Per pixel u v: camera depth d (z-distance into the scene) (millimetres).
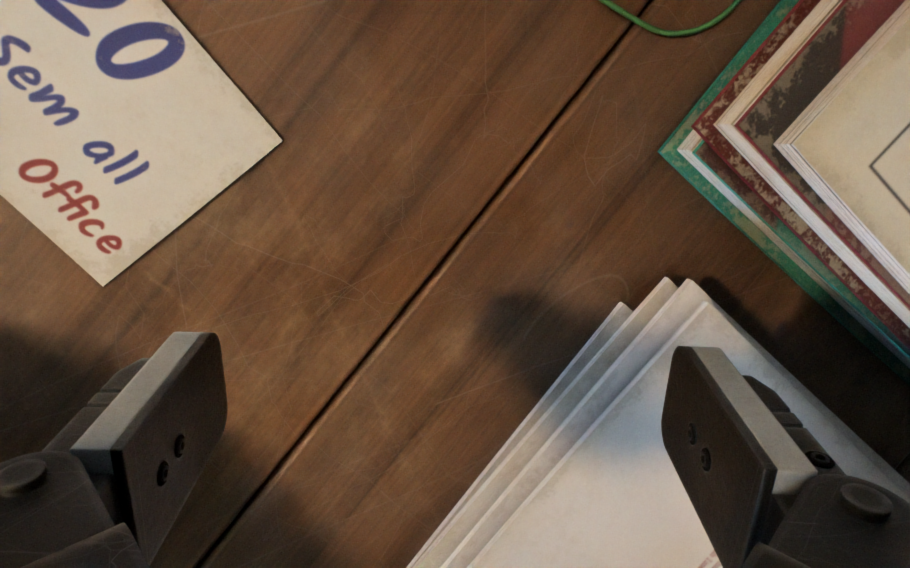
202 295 200
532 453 224
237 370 208
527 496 220
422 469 229
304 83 193
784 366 251
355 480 224
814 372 254
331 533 227
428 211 209
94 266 191
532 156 213
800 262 235
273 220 200
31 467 83
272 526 222
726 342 216
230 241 199
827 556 75
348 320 212
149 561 100
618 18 209
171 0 182
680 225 229
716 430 105
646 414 216
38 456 87
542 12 203
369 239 207
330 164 200
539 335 227
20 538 75
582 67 210
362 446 222
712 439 107
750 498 94
